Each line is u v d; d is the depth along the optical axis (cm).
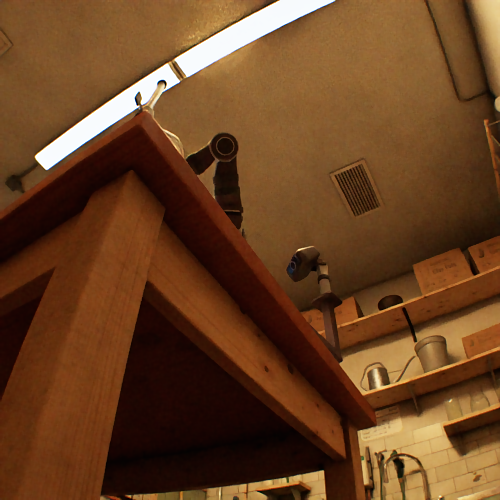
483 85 234.5
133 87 234.6
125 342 30.6
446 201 297.7
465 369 248.7
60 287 30.7
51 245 42.2
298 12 205.4
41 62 225.5
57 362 24.1
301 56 229.1
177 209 44.4
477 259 284.4
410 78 235.5
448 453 231.6
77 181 41.8
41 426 20.9
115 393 27.5
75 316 27.0
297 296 368.4
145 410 76.5
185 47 225.1
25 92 238.2
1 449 20.7
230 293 53.3
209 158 81.9
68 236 41.0
